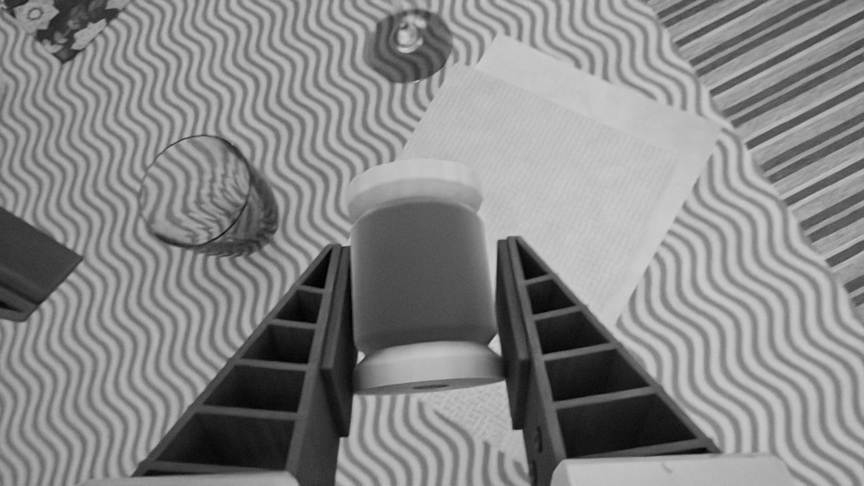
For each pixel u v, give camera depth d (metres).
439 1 0.517
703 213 0.433
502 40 0.497
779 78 1.239
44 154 0.536
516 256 0.106
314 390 0.083
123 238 0.500
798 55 1.247
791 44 1.256
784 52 1.253
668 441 0.079
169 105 0.530
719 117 0.451
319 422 0.085
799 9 1.275
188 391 0.455
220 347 0.460
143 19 0.562
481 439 0.413
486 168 0.465
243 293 0.470
